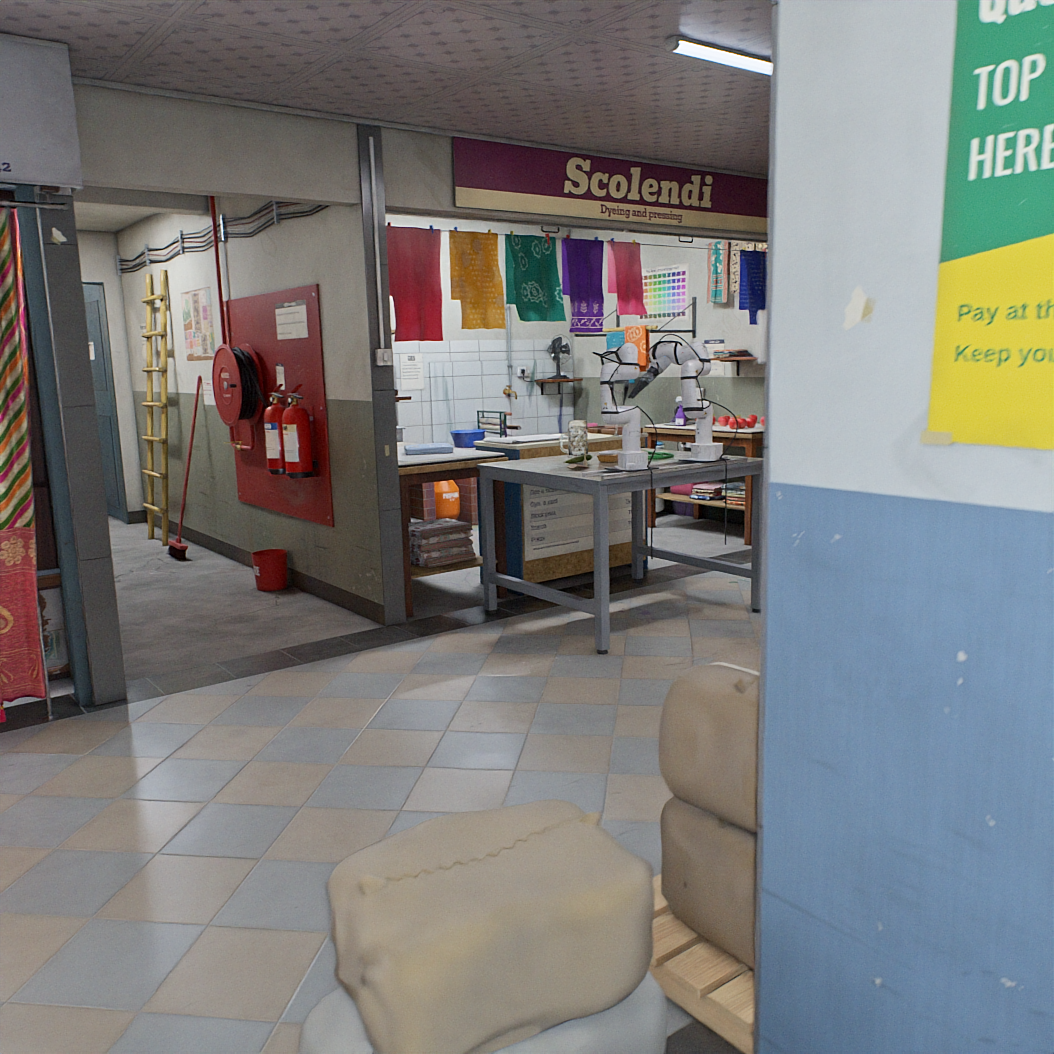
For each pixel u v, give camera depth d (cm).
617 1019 155.4
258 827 276.4
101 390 832.6
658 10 312.3
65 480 366.4
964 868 121.4
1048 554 107.9
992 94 106.1
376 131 444.7
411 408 783.2
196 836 272.2
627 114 445.7
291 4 298.6
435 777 306.2
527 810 170.2
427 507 740.5
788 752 142.2
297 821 279.4
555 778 303.1
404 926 139.3
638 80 391.1
